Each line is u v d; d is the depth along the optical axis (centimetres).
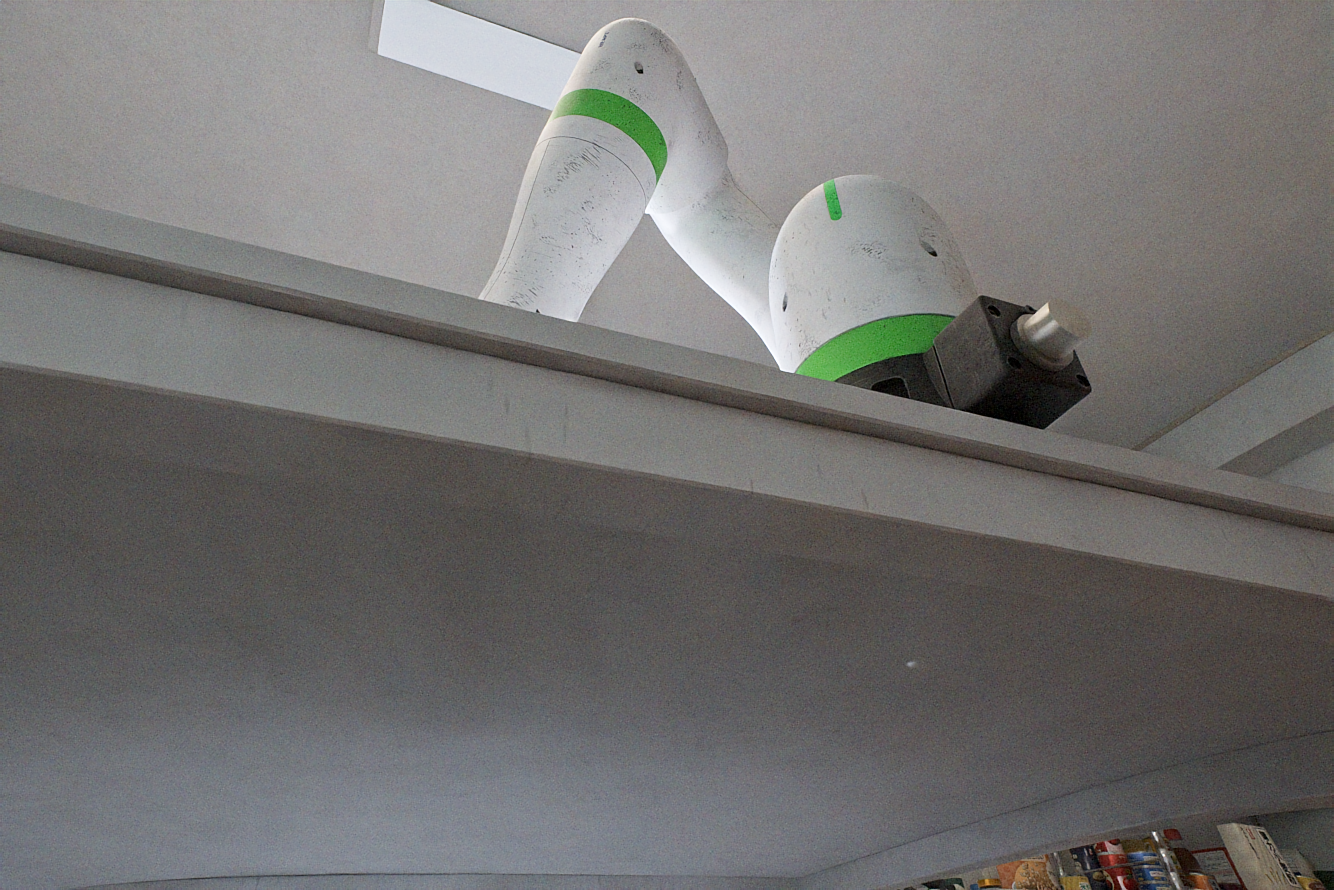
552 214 76.0
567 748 81.4
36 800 83.7
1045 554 40.9
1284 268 261.4
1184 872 268.2
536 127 208.3
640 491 34.7
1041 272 257.1
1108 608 58.5
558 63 188.1
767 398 37.6
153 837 100.8
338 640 57.4
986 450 41.7
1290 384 290.9
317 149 211.1
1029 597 56.6
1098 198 235.0
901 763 91.1
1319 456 298.8
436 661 61.5
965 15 190.7
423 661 61.4
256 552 46.9
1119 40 198.0
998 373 42.7
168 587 49.8
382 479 33.0
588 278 77.5
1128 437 333.0
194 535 45.0
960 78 203.1
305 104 201.2
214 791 86.8
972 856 117.6
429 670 62.9
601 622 57.3
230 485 41.3
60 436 29.9
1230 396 307.9
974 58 199.1
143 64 192.6
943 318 50.5
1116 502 44.3
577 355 34.6
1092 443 44.7
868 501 37.6
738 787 97.2
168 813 92.6
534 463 32.6
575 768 87.5
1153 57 202.1
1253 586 44.7
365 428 30.3
